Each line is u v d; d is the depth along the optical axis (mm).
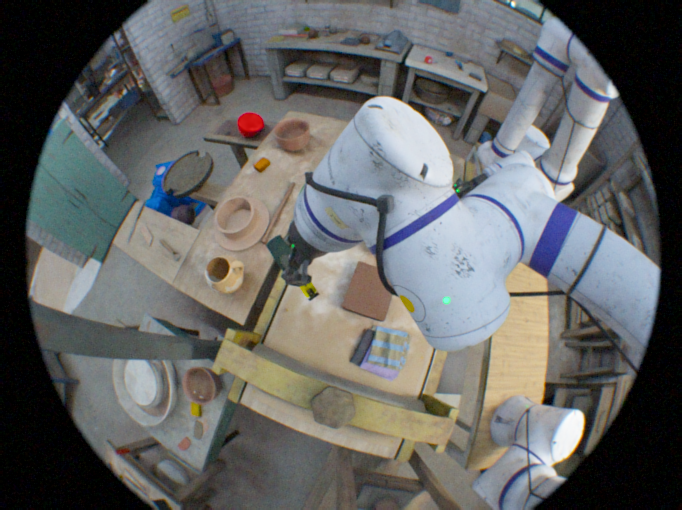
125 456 552
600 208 1266
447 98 2106
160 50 1466
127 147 2273
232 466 1066
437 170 161
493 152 706
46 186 748
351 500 393
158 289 1537
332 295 740
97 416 1006
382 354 655
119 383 741
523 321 692
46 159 663
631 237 855
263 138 1213
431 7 1342
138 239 852
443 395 1175
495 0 990
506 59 1491
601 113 276
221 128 1269
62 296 1417
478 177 646
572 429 297
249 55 2424
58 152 768
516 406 524
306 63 2131
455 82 1638
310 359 662
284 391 449
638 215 920
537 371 615
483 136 2101
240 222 870
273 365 470
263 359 474
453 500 414
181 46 1692
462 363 1158
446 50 1727
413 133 164
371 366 647
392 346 664
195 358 551
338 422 391
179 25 1444
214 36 1819
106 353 251
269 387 451
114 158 2208
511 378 615
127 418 1083
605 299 124
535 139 685
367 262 784
